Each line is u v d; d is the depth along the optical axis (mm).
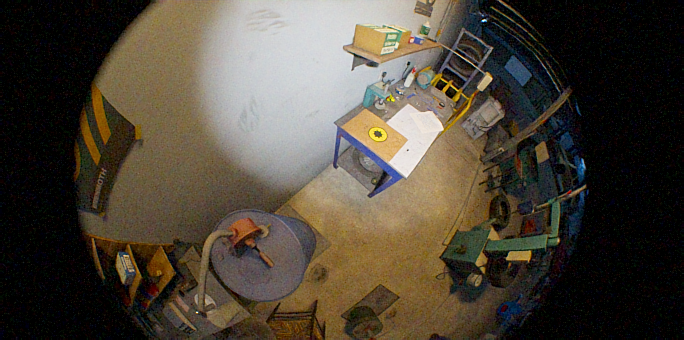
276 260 668
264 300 564
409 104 1132
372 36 418
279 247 695
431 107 1128
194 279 562
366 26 396
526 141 1211
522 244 449
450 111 1152
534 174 980
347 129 998
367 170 1621
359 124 1019
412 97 1174
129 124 138
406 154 943
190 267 606
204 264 283
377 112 1061
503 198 1495
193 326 346
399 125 1031
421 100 1169
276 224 739
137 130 170
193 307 455
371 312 1060
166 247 468
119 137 120
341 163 1652
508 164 1647
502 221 1371
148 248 335
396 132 1003
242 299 1019
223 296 564
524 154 1239
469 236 1231
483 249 879
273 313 945
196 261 628
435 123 1065
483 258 848
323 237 1503
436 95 1220
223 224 718
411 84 1259
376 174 1605
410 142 979
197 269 611
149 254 345
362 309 1131
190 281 516
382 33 380
